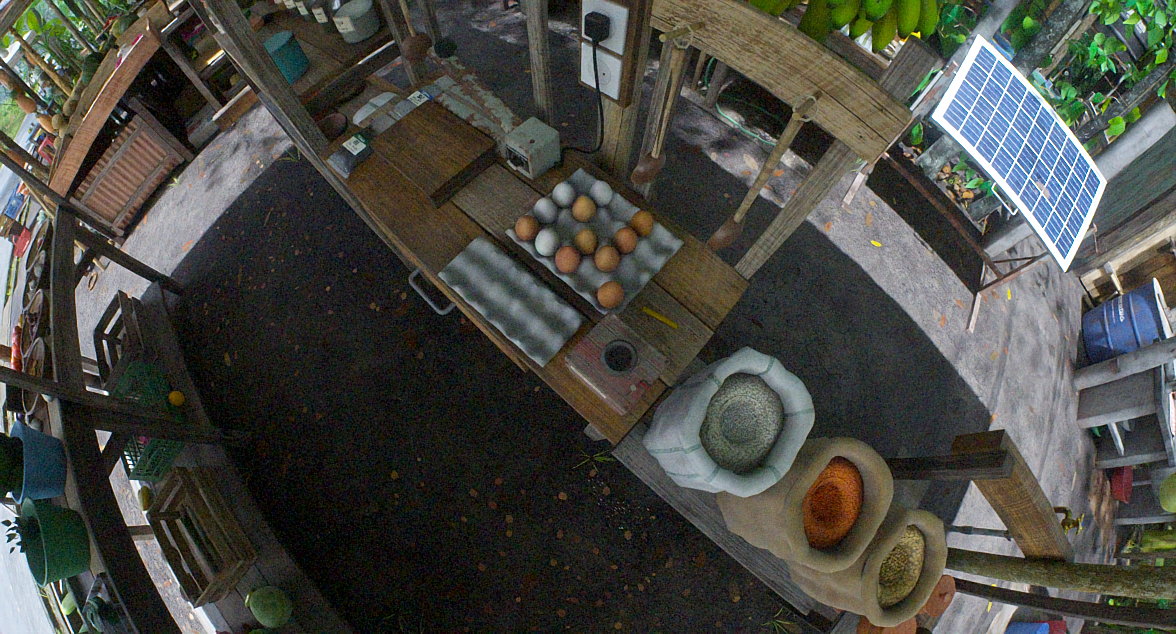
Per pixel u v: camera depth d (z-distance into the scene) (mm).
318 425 1376
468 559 1232
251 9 963
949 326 1468
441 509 1287
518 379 1431
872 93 263
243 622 933
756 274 1551
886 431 1331
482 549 1244
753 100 1884
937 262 1580
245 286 1574
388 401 1407
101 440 1300
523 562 1231
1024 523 504
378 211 731
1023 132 822
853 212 1660
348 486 1306
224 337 1494
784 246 1593
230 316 1527
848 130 314
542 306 658
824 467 636
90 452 509
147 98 1598
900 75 239
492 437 1368
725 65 1557
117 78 1056
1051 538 422
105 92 1035
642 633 1139
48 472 377
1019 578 505
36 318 549
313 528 1248
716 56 363
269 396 1409
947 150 1522
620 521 1273
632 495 1300
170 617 437
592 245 647
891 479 615
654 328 649
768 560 917
